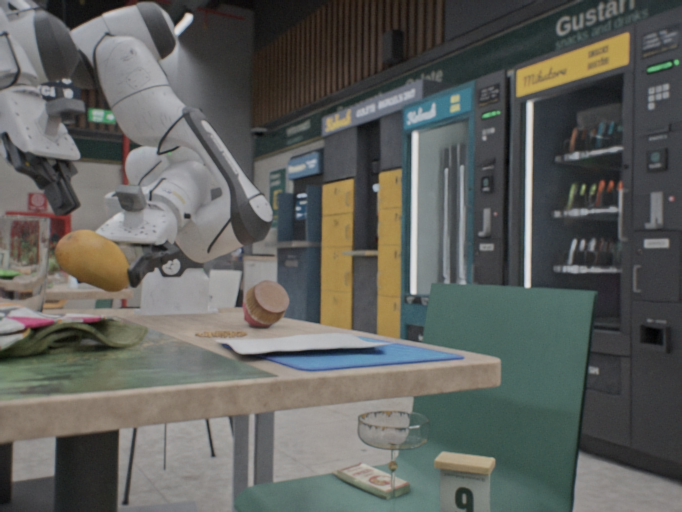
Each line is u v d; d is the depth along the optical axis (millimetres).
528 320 1092
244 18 8325
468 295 1221
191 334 870
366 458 2838
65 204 901
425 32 5361
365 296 4944
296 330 936
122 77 1113
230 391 520
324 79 6805
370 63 6093
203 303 1473
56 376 543
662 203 2585
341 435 3210
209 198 1215
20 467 2686
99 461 772
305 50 7234
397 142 4609
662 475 2686
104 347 726
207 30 8239
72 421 463
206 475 2593
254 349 673
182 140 1126
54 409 457
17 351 644
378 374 589
